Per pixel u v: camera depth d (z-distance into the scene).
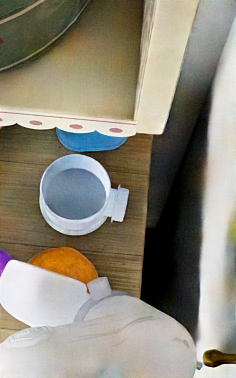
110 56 0.586
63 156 1.037
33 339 0.567
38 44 0.564
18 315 0.700
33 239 1.001
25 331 0.585
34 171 1.029
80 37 0.590
